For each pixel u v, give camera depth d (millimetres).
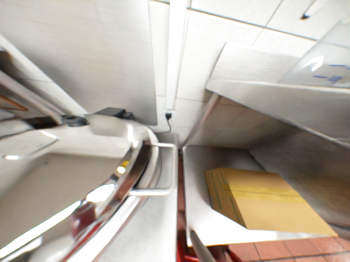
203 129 549
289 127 513
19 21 179
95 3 159
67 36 197
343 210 302
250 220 224
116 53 222
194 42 206
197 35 196
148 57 228
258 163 628
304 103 62
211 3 160
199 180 464
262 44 207
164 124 507
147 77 272
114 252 170
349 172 301
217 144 766
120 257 166
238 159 635
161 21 179
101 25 182
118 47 212
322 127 53
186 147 671
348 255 426
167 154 397
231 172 340
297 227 225
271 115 82
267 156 554
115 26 183
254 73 246
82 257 77
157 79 282
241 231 322
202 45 210
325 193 340
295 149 437
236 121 471
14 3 161
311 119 58
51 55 228
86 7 163
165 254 176
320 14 169
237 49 202
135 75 268
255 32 190
